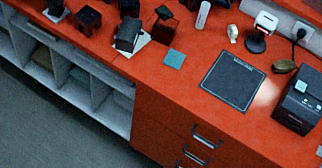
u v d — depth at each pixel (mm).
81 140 2254
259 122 1408
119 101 2069
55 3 1442
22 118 2279
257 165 1430
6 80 2393
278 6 1536
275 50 1583
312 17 1452
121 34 1446
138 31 1514
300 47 1608
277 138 1383
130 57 1489
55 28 1522
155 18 1597
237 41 1583
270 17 1420
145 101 1552
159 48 1524
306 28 1519
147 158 2243
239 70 1509
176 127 1568
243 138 1370
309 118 1311
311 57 1588
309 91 1337
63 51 1736
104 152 2233
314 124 1308
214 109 1416
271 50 1581
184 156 1730
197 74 1483
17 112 2294
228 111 1418
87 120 2321
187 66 1496
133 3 1527
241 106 1430
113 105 2100
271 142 1373
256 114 1424
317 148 1378
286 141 1381
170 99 1420
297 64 1560
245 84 1480
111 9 1597
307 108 1310
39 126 2267
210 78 1477
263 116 1422
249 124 1400
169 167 1926
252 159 1418
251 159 1422
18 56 2046
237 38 1591
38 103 2340
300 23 1519
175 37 1559
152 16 1601
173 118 1526
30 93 2367
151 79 1451
